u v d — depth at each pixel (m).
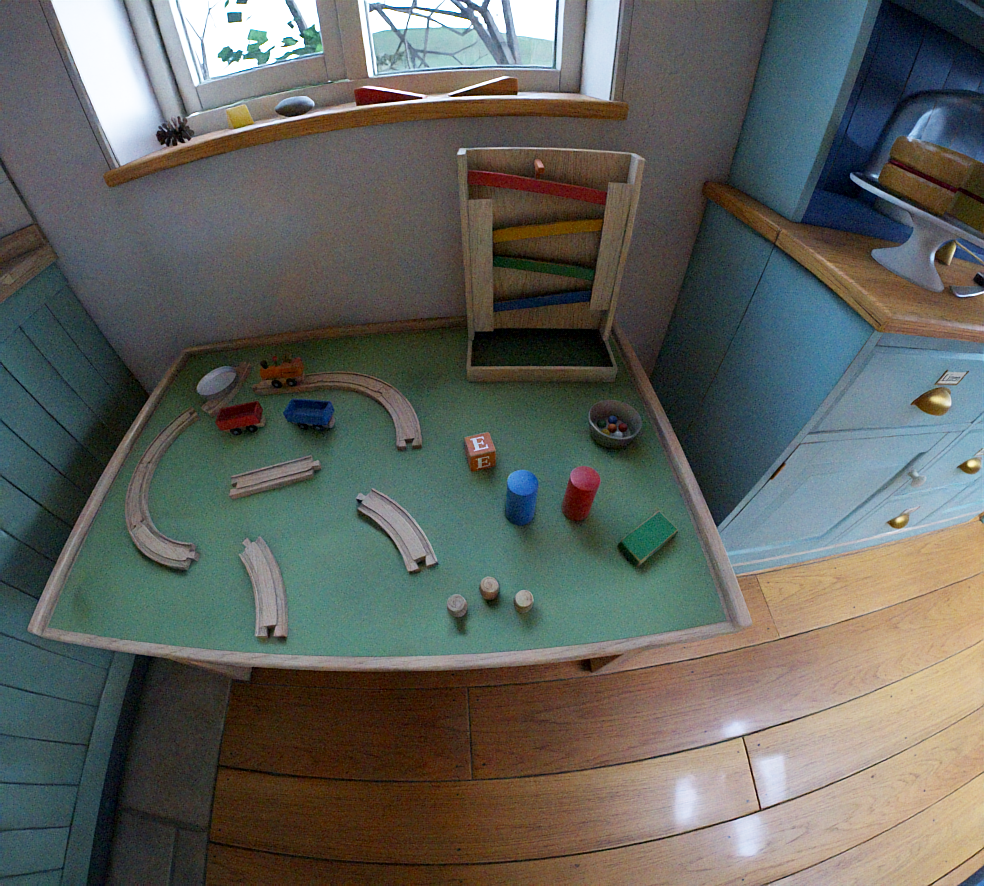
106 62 0.408
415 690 0.862
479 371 0.698
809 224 0.483
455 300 0.814
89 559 0.485
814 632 0.884
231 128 0.562
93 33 0.362
